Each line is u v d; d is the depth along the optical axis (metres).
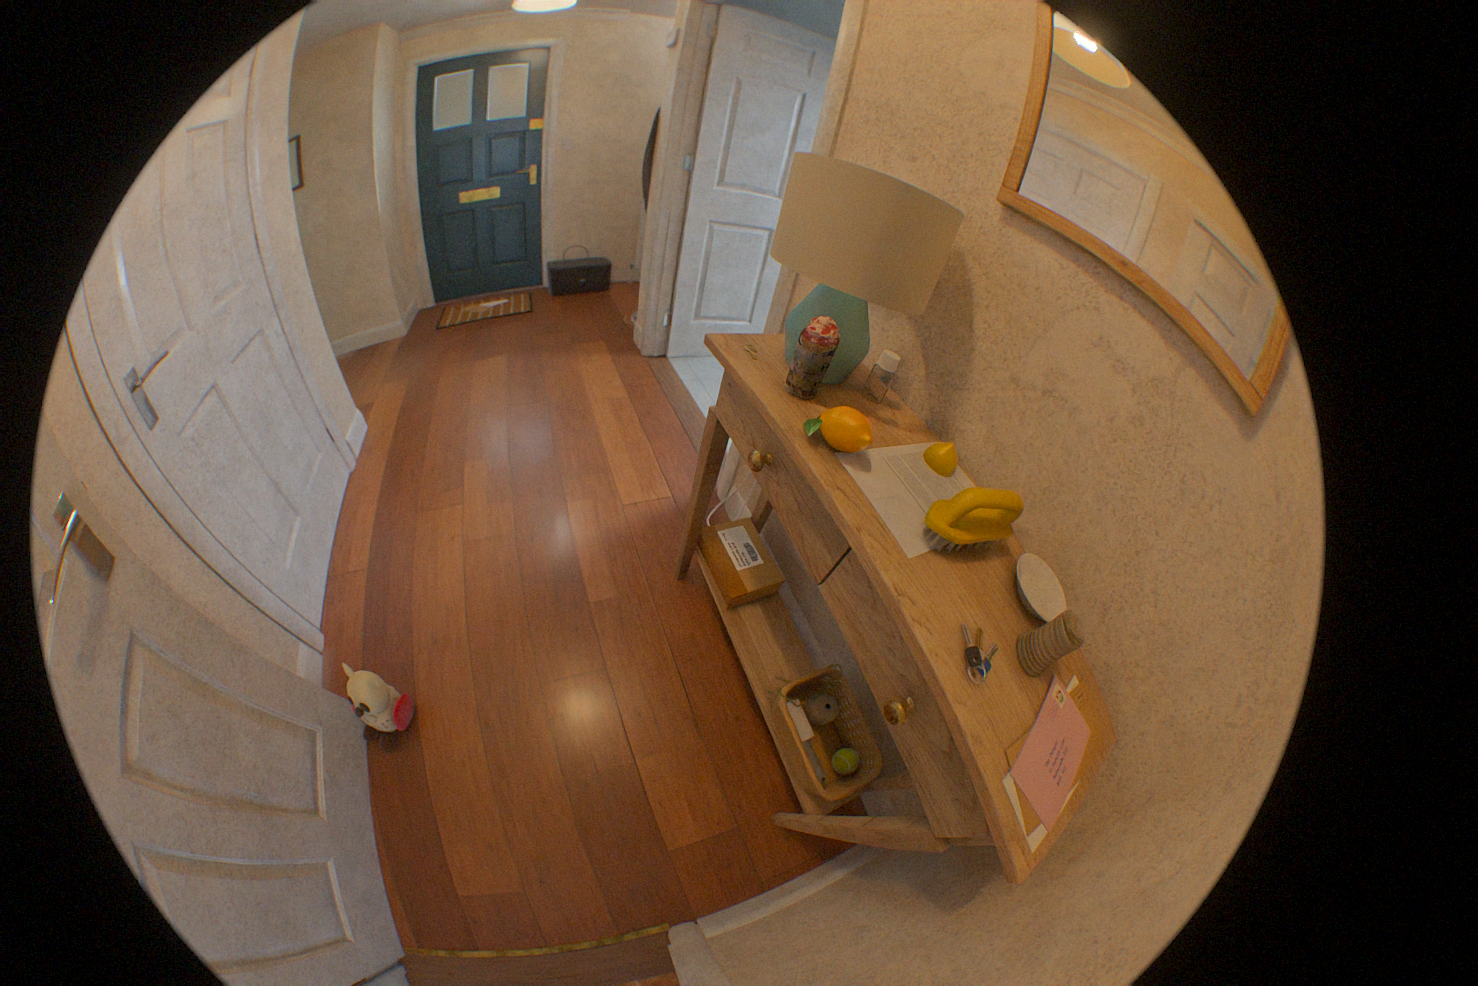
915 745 0.363
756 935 0.505
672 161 1.210
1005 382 0.419
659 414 1.753
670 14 0.923
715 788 0.883
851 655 0.908
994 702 0.291
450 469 1.415
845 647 0.929
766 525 1.218
